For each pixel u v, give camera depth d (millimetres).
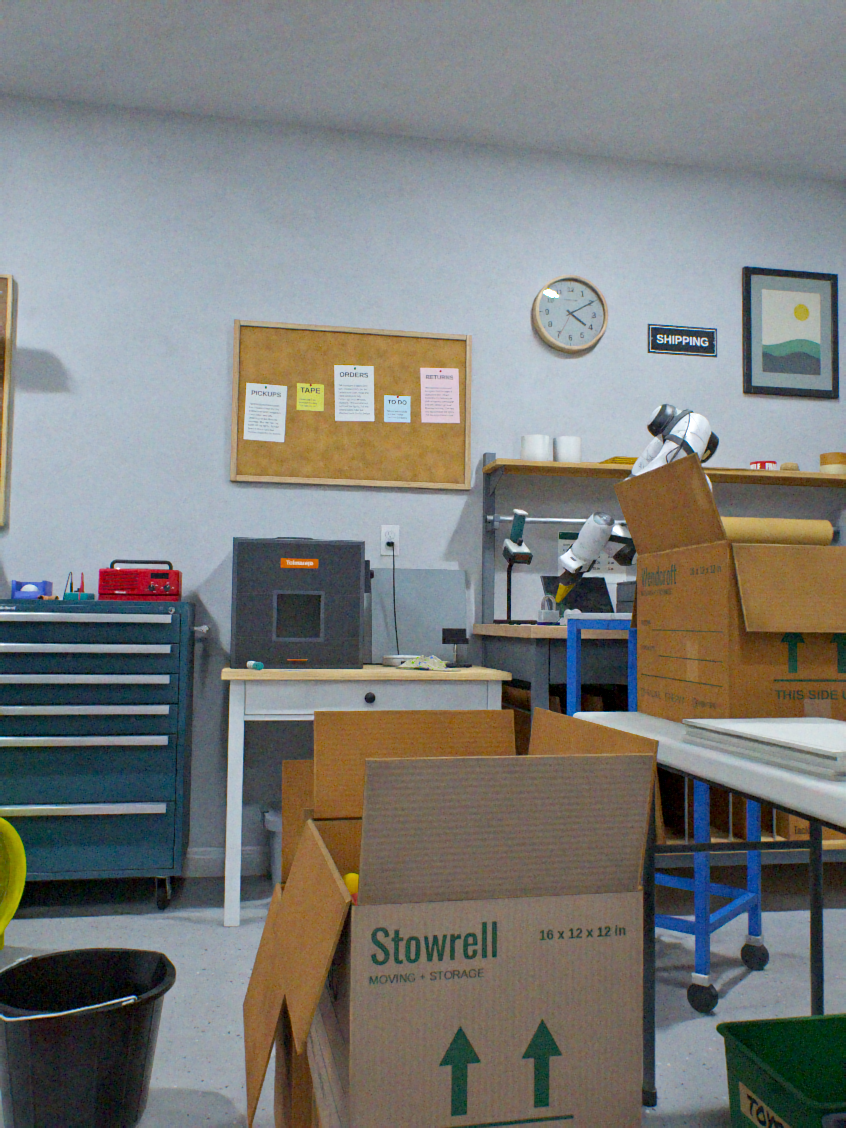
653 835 1894
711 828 3349
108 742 2957
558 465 3520
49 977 1871
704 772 1413
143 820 2996
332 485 3639
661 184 3951
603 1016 1023
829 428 4027
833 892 3370
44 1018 1600
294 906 1241
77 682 2950
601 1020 1022
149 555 3505
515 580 3748
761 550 1609
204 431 3565
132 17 3044
